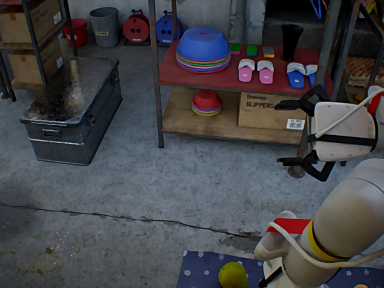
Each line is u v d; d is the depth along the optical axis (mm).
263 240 494
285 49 2206
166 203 2046
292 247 478
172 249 1813
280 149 2391
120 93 2790
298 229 474
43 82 2679
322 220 382
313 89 614
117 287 1647
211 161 2307
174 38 2472
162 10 3508
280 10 3561
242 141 2455
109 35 3479
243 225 1925
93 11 3485
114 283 1663
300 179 2181
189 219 1959
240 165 2278
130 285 1657
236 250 1806
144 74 3145
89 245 1825
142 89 2958
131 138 2482
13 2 2292
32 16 2430
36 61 2640
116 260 1761
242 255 1783
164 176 2208
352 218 336
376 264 1713
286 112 2200
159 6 3485
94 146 2349
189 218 1964
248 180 2179
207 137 2288
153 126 2583
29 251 1785
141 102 2814
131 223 1937
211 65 2090
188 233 1888
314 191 2104
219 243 1840
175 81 2056
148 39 3679
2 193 2088
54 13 2738
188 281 874
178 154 2358
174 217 1970
